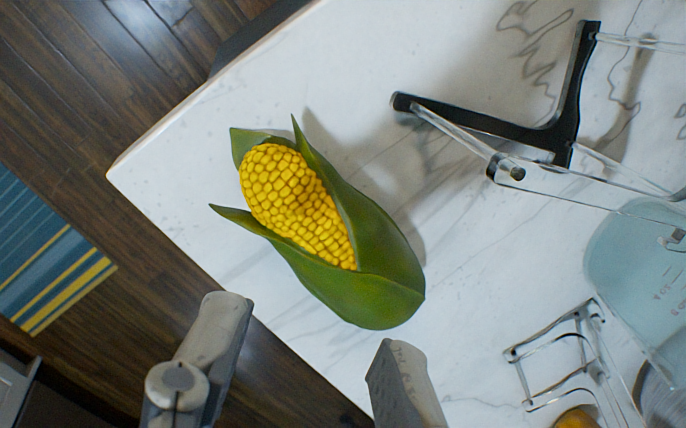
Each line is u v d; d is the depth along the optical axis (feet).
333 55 0.687
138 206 0.773
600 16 0.708
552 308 1.130
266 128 0.737
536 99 0.784
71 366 4.797
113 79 3.255
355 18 0.659
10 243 3.827
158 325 4.674
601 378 1.407
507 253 0.987
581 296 1.129
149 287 4.387
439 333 1.095
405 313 0.770
